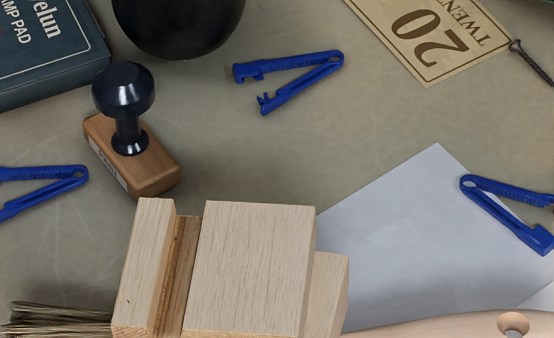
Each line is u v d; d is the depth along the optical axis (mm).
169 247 628
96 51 823
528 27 859
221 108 821
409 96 826
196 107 821
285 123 814
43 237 766
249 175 791
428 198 780
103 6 872
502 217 765
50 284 748
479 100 824
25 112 820
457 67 839
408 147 803
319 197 781
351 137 807
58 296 743
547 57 844
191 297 599
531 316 658
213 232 619
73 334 663
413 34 854
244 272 604
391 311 735
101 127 789
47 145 805
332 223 770
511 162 796
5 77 812
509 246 760
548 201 770
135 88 739
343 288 630
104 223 772
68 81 823
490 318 657
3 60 820
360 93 827
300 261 606
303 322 600
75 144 805
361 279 748
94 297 743
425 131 810
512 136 807
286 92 820
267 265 606
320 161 797
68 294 744
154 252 614
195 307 595
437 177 788
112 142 779
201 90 829
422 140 806
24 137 809
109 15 867
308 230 616
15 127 813
